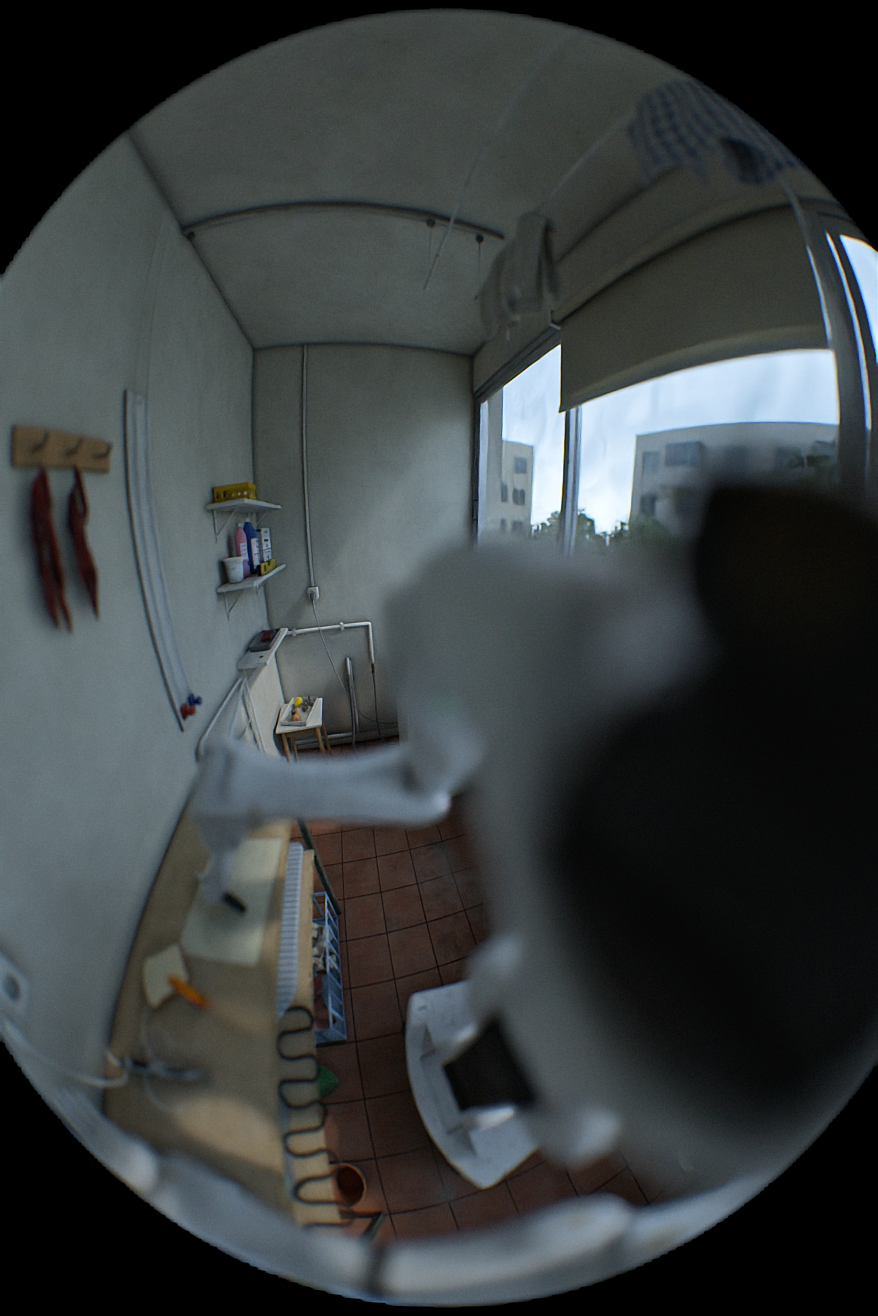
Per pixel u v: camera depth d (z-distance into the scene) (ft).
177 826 1.969
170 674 2.241
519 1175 0.946
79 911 0.684
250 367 3.864
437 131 0.781
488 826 0.375
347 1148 1.166
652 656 0.266
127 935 0.999
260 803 1.034
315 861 3.219
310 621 6.178
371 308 3.474
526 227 1.253
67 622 0.959
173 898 1.420
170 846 1.777
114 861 1.131
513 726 0.256
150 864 1.501
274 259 2.009
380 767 1.297
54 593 0.849
